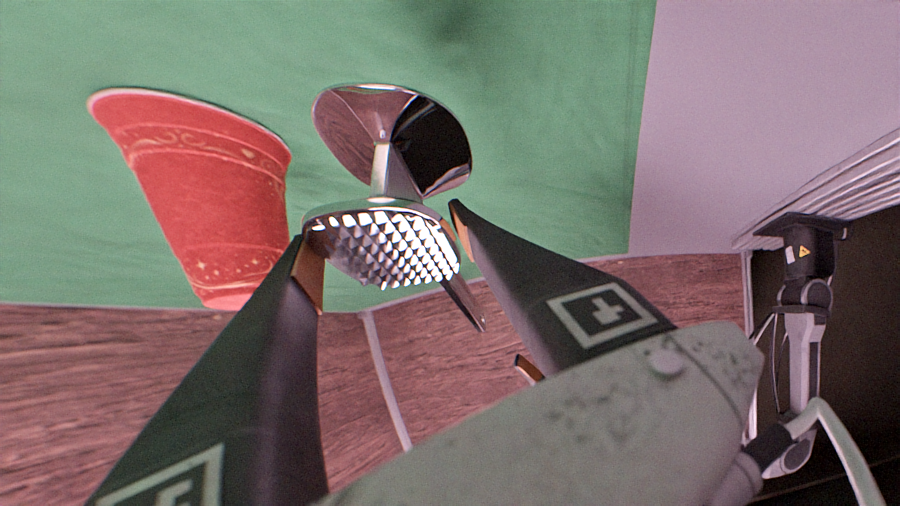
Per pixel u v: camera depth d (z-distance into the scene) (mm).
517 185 234
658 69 122
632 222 440
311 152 87
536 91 119
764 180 313
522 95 119
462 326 623
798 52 110
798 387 519
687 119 182
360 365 493
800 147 229
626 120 172
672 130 196
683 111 170
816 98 153
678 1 77
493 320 647
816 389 515
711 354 52
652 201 360
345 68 58
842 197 297
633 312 62
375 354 540
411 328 571
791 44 104
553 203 303
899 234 1560
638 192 323
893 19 78
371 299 428
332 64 53
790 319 497
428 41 64
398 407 616
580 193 293
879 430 2034
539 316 55
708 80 137
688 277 766
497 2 60
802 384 508
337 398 420
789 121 186
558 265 66
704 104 163
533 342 60
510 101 121
